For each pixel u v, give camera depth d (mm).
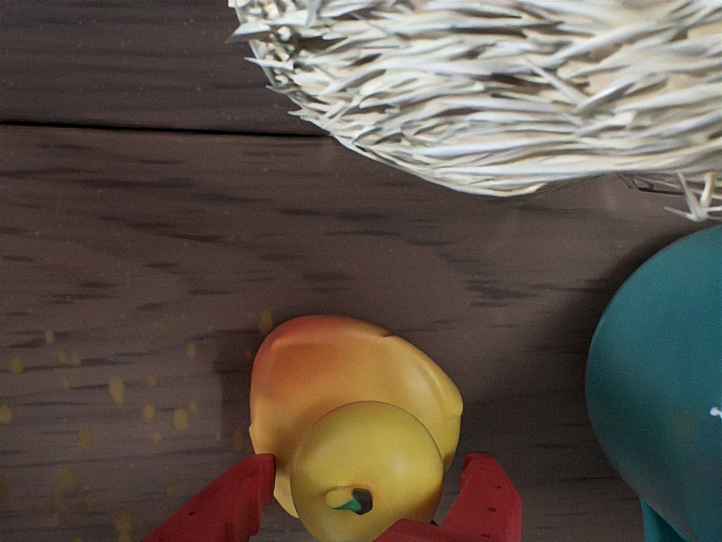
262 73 174
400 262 188
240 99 175
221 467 199
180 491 200
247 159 179
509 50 66
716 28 58
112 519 200
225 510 146
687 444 146
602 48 61
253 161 179
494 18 65
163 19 170
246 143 178
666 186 188
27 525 199
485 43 68
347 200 183
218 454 198
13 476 195
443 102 74
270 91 175
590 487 208
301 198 182
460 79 72
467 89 72
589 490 209
